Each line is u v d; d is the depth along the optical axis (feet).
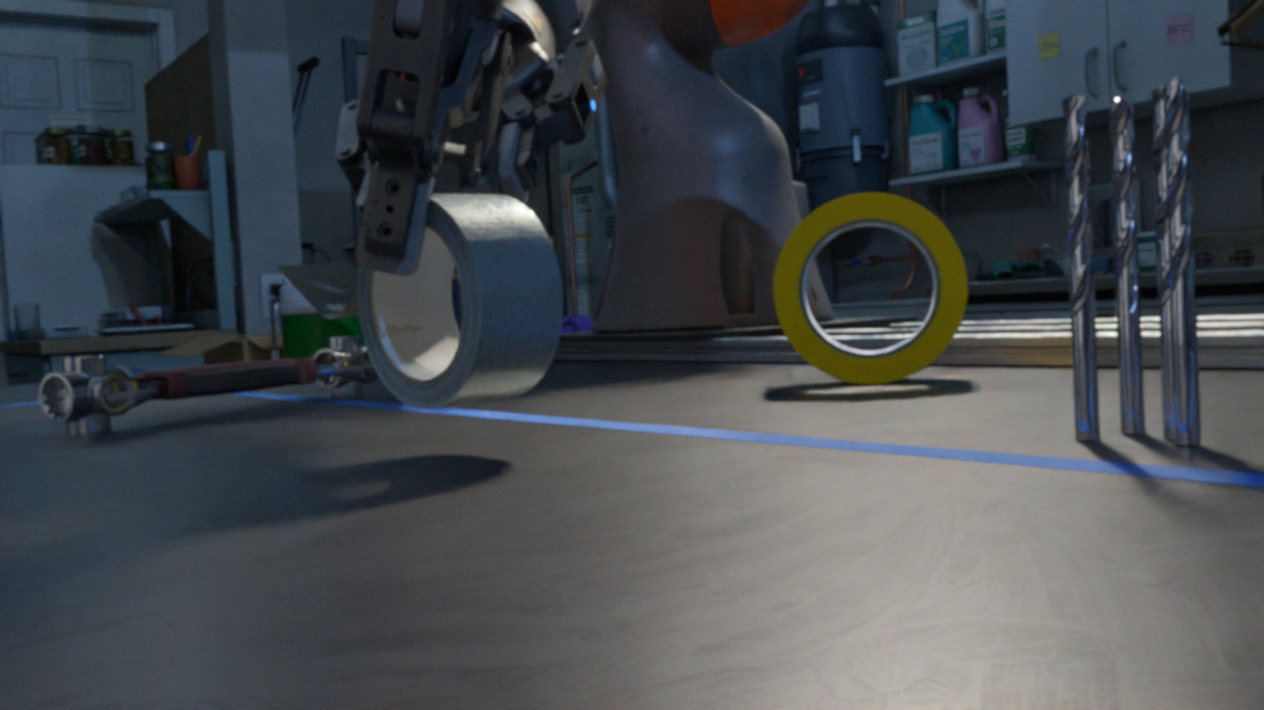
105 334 9.771
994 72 13.759
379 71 1.342
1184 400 1.255
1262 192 11.384
